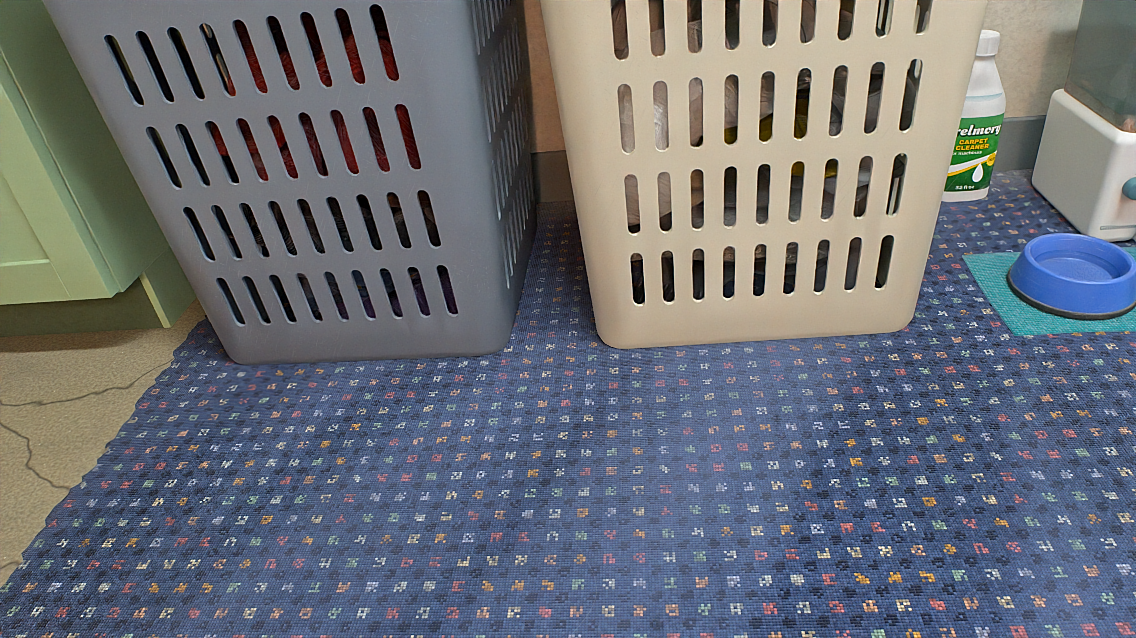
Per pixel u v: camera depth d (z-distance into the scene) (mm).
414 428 795
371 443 783
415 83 689
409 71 682
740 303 821
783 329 841
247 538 693
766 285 806
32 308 1018
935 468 675
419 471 742
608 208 757
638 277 993
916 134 697
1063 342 796
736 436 735
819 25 642
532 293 989
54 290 911
